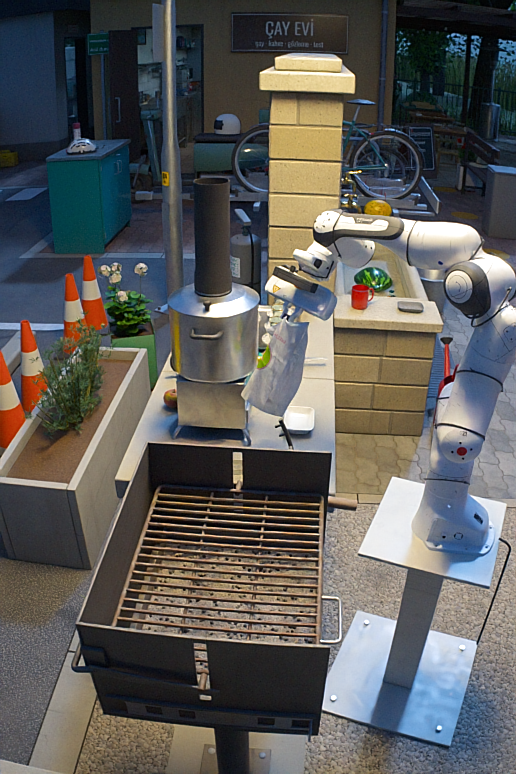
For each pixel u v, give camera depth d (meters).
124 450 2.842
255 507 1.393
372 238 1.488
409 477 2.956
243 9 7.462
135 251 5.730
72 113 12.131
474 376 1.388
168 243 4.279
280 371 1.756
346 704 1.903
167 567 1.233
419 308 3.036
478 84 14.645
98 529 2.492
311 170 2.634
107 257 5.596
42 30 9.083
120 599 1.154
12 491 2.250
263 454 1.402
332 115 2.510
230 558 1.462
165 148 3.971
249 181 6.275
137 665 1.007
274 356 1.744
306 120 2.530
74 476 2.281
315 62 2.491
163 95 3.813
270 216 2.747
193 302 1.746
